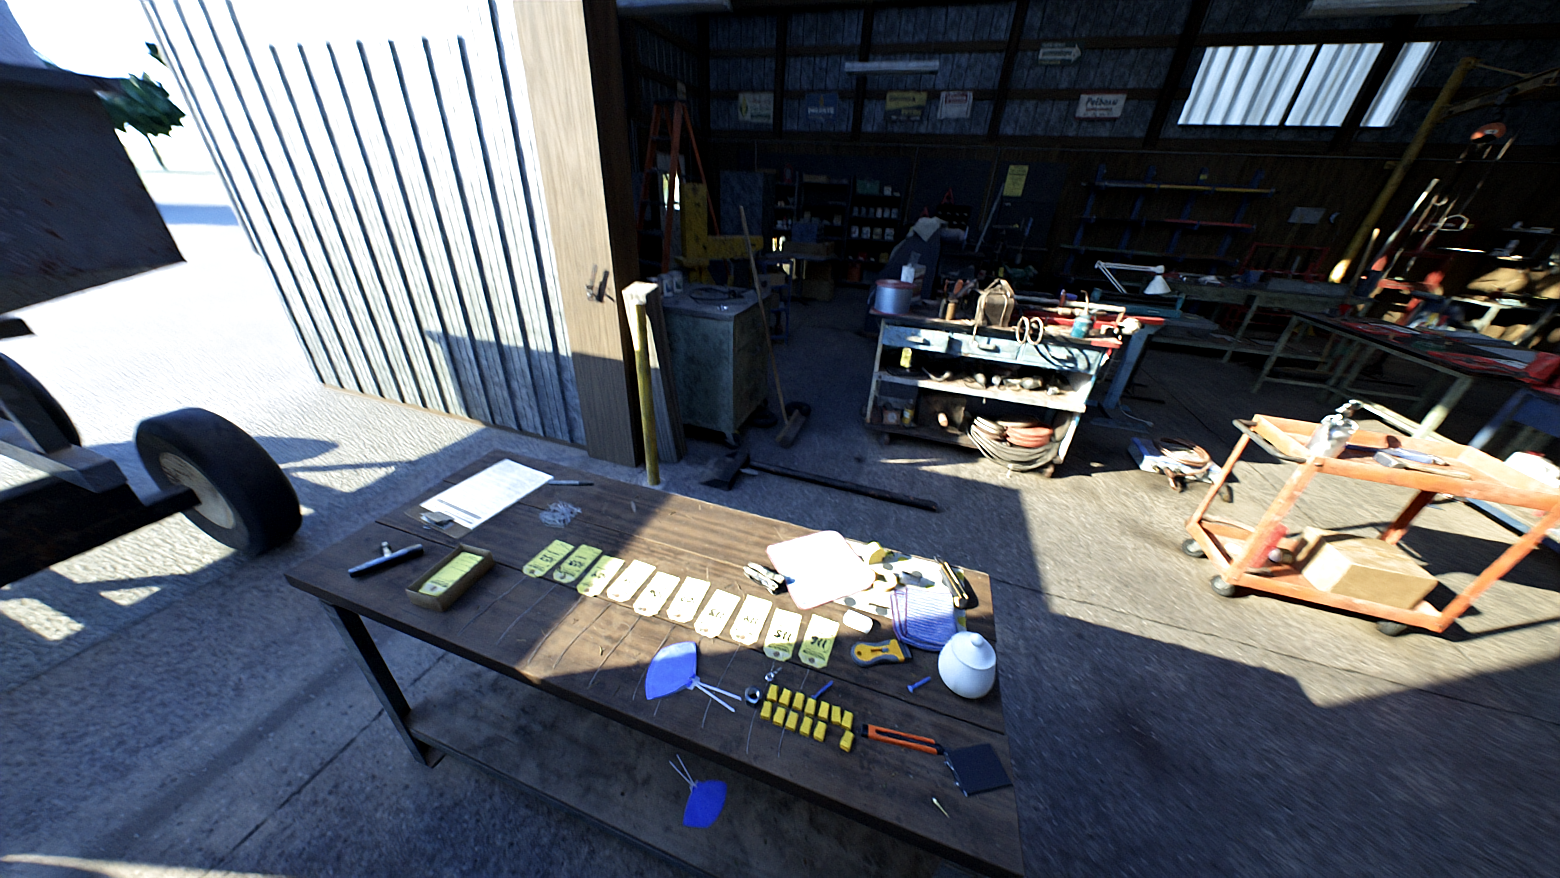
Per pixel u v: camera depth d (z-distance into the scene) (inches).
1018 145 287.69
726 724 32.31
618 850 51.27
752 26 311.20
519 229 100.72
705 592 42.51
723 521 51.50
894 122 309.18
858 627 39.54
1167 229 282.35
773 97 324.04
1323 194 254.59
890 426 132.66
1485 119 230.41
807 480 115.56
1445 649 80.32
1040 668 73.47
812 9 296.23
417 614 39.05
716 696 34.03
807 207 342.84
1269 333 278.50
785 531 50.50
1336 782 60.77
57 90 52.22
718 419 123.74
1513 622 86.45
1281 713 68.75
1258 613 85.52
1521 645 81.84
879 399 148.32
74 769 55.60
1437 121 222.49
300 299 134.49
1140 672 73.67
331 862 49.30
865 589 43.68
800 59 310.65
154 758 56.99
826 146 321.61
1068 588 88.83
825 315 267.25
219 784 54.94
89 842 49.82
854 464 124.99
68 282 56.62
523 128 90.25
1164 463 125.94
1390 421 168.10
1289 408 174.64
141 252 59.90
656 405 110.43
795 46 307.13
